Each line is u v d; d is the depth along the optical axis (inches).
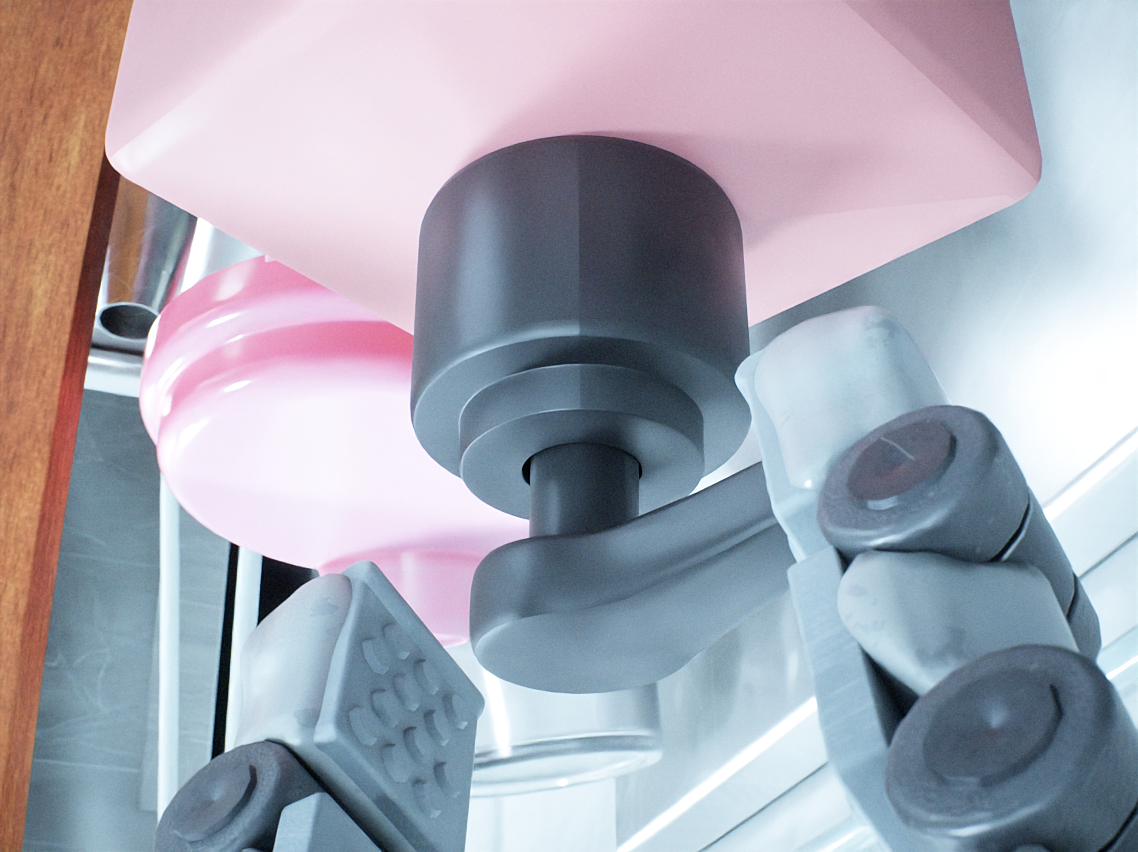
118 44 12.29
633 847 17.07
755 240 7.54
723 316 6.65
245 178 7.34
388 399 10.00
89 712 38.10
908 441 4.28
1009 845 3.18
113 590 39.71
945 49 7.09
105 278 13.89
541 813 22.87
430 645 5.64
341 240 7.69
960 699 3.45
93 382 17.83
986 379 11.87
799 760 14.76
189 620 39.93
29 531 10.30
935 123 7.14
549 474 6.59
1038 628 3.87
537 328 6.33
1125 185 10.51
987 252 12.12
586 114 6.78
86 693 38.29
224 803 4.73
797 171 7.19
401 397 9.99
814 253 7.79
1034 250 11.49
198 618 40.03
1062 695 3.32
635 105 6.76
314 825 4.52
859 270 8.08
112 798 37.33
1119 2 10.83
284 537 11.54
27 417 10.72
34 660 10.12
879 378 4.72
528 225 6.58
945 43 7.11
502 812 24.64
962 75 7.13
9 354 10.97
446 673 5.67
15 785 9.67
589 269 6.44
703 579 5.94
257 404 10.06
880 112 7.04
